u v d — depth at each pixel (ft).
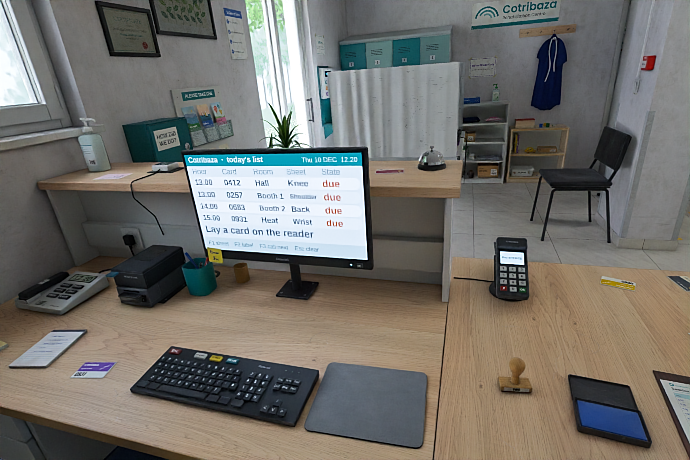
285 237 3.542
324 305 3.741
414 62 13.994
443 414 2.474
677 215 8.898
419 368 2.867
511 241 3.649
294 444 2.350
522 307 3.479
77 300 4.043
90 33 5.150
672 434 2.233
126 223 4.840
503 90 14.908
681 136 8.288
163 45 6.380
